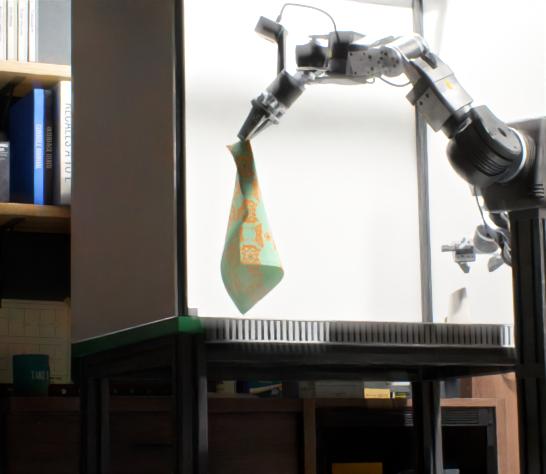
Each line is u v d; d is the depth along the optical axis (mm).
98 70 3343
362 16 3847
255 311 3623
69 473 3509
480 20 3660
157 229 2992
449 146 2781
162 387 3870
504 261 3110
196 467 2892
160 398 3595
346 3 3833
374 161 3806
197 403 2901
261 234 2947
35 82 3909
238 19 3706
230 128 3659
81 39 3456
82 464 3377
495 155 2739
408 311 3789
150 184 3036
